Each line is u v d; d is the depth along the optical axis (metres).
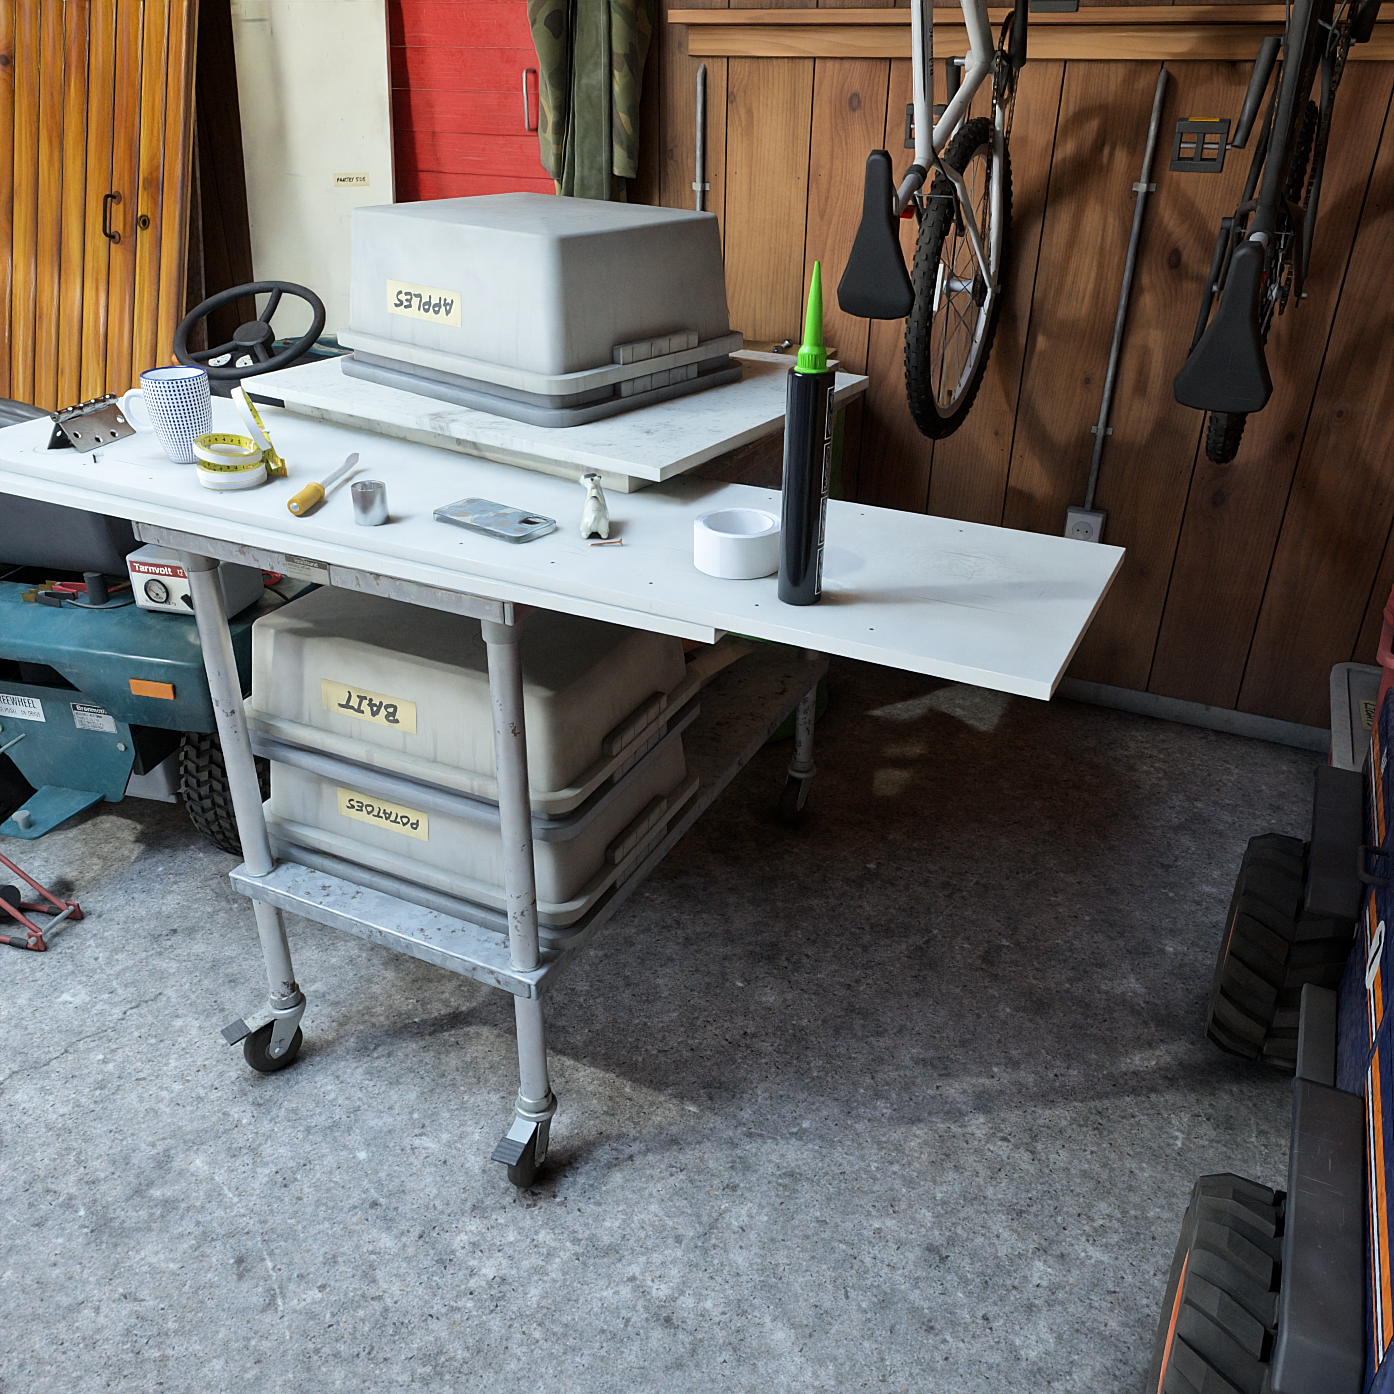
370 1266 1.750
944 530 1.488
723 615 1.260
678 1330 1.667
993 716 3.222
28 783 2.658
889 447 3.232
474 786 1.679
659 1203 1.849
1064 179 2.780
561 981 2.286
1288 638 2.987
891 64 2.839
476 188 3.457
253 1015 2.039
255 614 2.222
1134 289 2.811
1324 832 1.917
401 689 1.706
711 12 2.882
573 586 1.335
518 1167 1.820
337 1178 1.885
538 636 1.769
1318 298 2.659
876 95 2.881
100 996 2.241
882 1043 2.151
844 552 1.419
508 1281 1.730
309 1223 1.813
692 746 2.275
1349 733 2.588
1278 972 1.927
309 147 3.521
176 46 3.371
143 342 3.574
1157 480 2.966
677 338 1.797
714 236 1.837
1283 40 1.949
